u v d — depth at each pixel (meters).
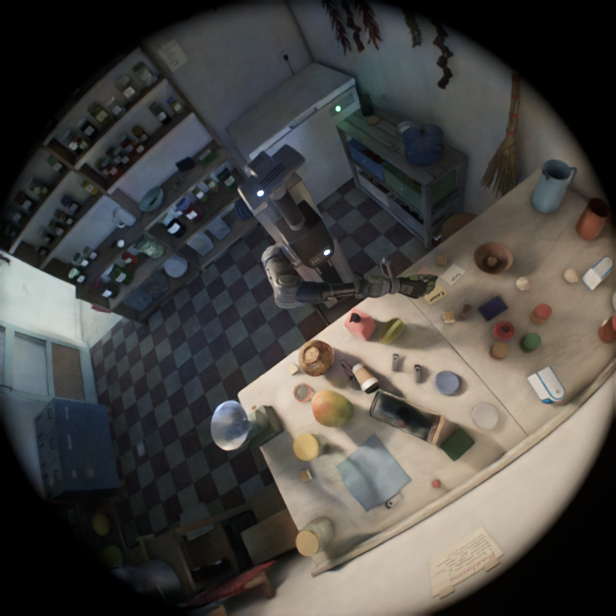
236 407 0.986
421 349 1.030
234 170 2.573
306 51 2.072
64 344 2.986
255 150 1.917
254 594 0.975
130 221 2.275
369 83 1.774
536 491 0.477
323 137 2.085
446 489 0.844
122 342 3.071
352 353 1.127
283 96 2.048
